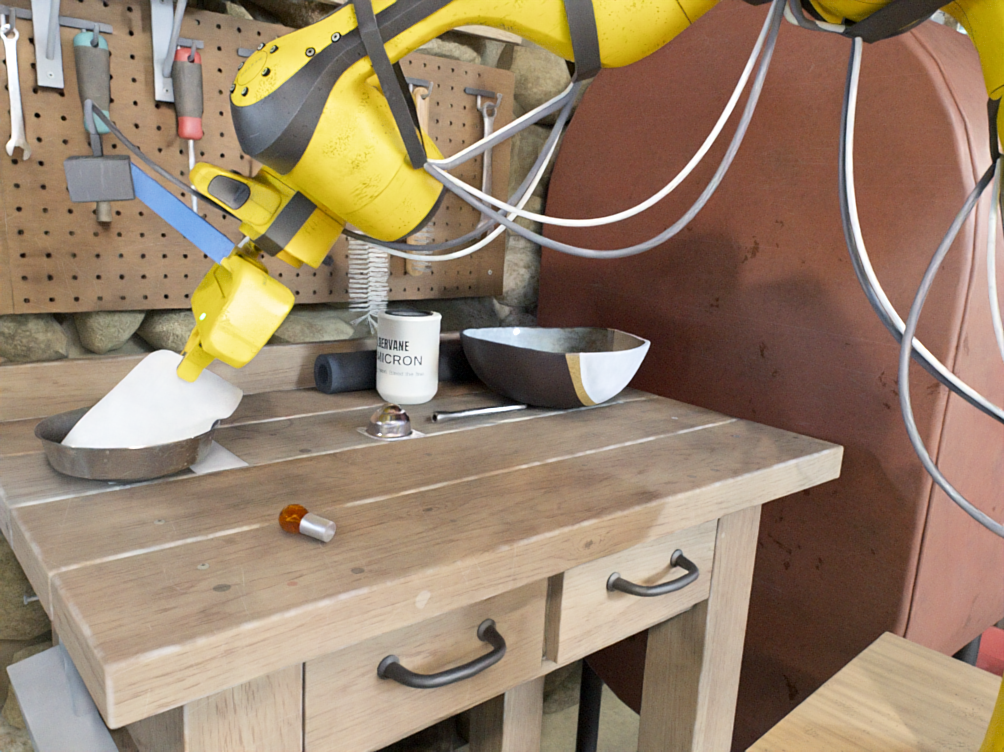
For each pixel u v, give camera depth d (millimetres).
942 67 880
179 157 997
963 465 981
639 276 1218
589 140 1269
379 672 635
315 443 838
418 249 713
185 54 937
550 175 1476
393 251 729
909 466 939
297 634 509
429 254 1263
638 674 1305
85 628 473
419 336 987
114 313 1025
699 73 1102
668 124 1150
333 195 619
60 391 879
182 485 701
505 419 971
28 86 884
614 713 1827
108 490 686
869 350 960
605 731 1763
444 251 1280
